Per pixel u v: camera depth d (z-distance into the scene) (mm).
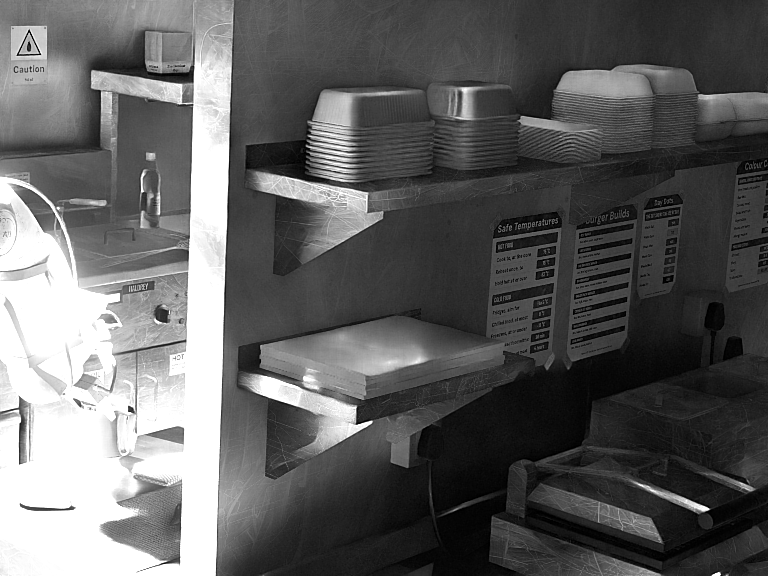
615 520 2681
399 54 2671
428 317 2855
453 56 2775
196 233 2499
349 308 2695
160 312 5214
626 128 2854
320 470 2716
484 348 2593
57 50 5744
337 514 2770
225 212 2450
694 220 3469
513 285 3024
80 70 5835
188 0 6148
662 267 3405
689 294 3494
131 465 3303
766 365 3407
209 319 2505
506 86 2616
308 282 2610
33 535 2937
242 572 2620
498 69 2873
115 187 5846
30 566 2956
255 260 2512
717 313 3481
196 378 2542
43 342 2821
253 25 2418
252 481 2598
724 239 3579
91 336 2861
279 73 2476
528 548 2800
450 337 2637
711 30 3379
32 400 2821
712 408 3061
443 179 2452
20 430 4982
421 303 2834
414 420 2780
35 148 5752
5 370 4881
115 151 5815
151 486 3188
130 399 5163
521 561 2814
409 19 2674
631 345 3373
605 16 3087
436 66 2747
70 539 2893
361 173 2386
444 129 2568
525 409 3130
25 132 5707
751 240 3668
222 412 2519
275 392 2476
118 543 2886
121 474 3247
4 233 2505
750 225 3653
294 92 2507
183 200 6173
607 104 2828
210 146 2453
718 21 3393
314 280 2619
